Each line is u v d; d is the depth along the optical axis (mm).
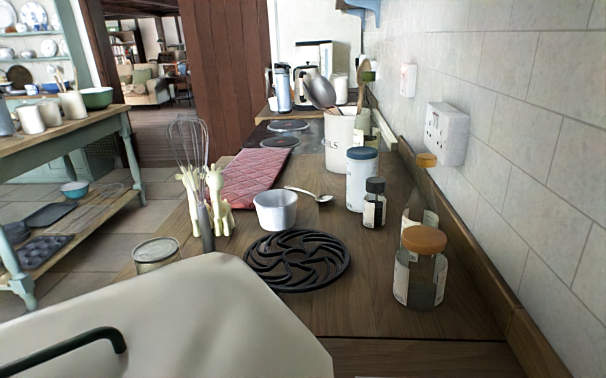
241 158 1150
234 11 3194
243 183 949
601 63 303
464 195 620
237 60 3372
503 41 474
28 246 2204
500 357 436
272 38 2545
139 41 9790
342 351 457
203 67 3480
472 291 547
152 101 7410
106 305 287
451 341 462
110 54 3772
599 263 309
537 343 388
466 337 467
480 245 556
